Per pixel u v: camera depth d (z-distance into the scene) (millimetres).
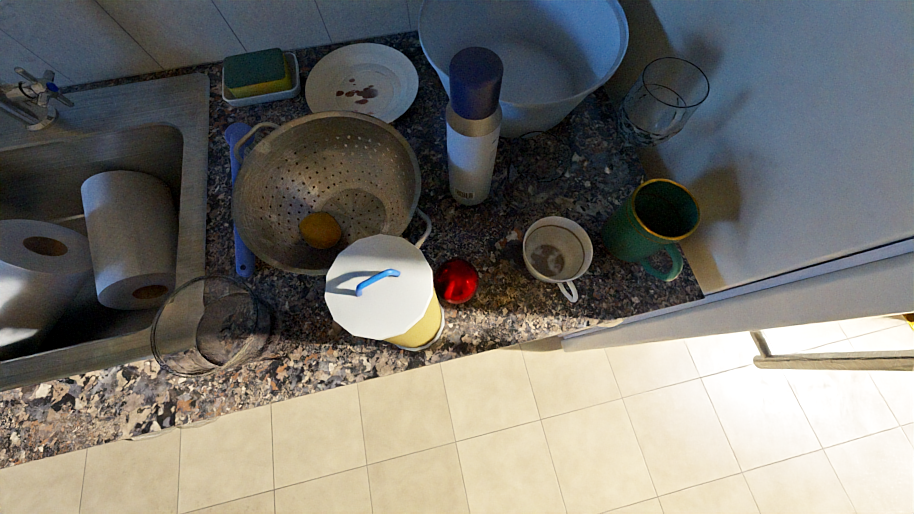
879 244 299
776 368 457
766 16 346
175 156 601
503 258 462
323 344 423
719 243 462
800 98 332
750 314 438
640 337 709
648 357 1281
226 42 555
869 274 308
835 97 305
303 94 557
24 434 387
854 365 364
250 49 575
